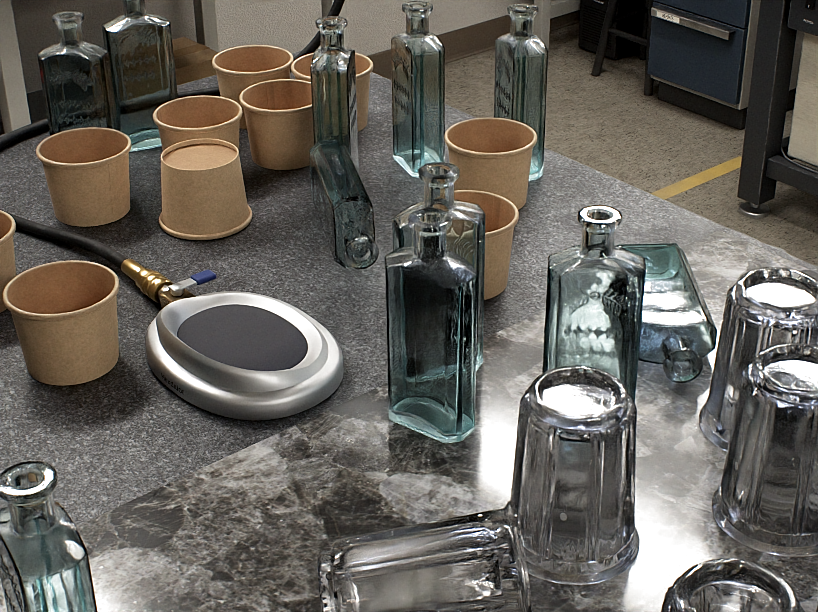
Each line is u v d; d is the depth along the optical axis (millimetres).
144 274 1322
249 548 1004
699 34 4021
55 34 3652
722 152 3950
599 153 3953
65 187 1432
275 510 1042
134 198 1515
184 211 1418
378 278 1354
